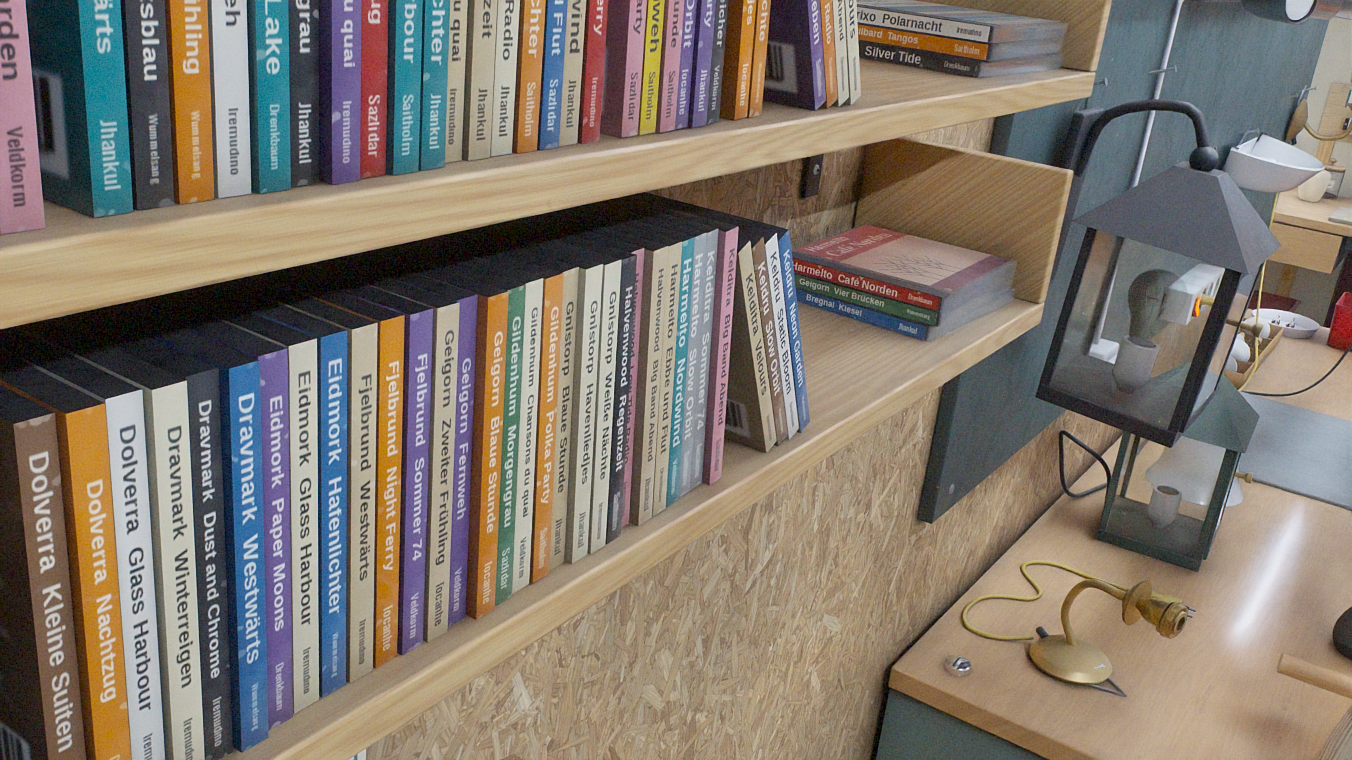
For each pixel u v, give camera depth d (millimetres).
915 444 1271
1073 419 1837
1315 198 4117
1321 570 1727
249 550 348
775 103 560
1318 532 1842
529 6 381
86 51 268
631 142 436
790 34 531
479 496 429
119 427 303
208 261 297
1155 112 1628
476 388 415
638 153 432
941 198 935
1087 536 1750
